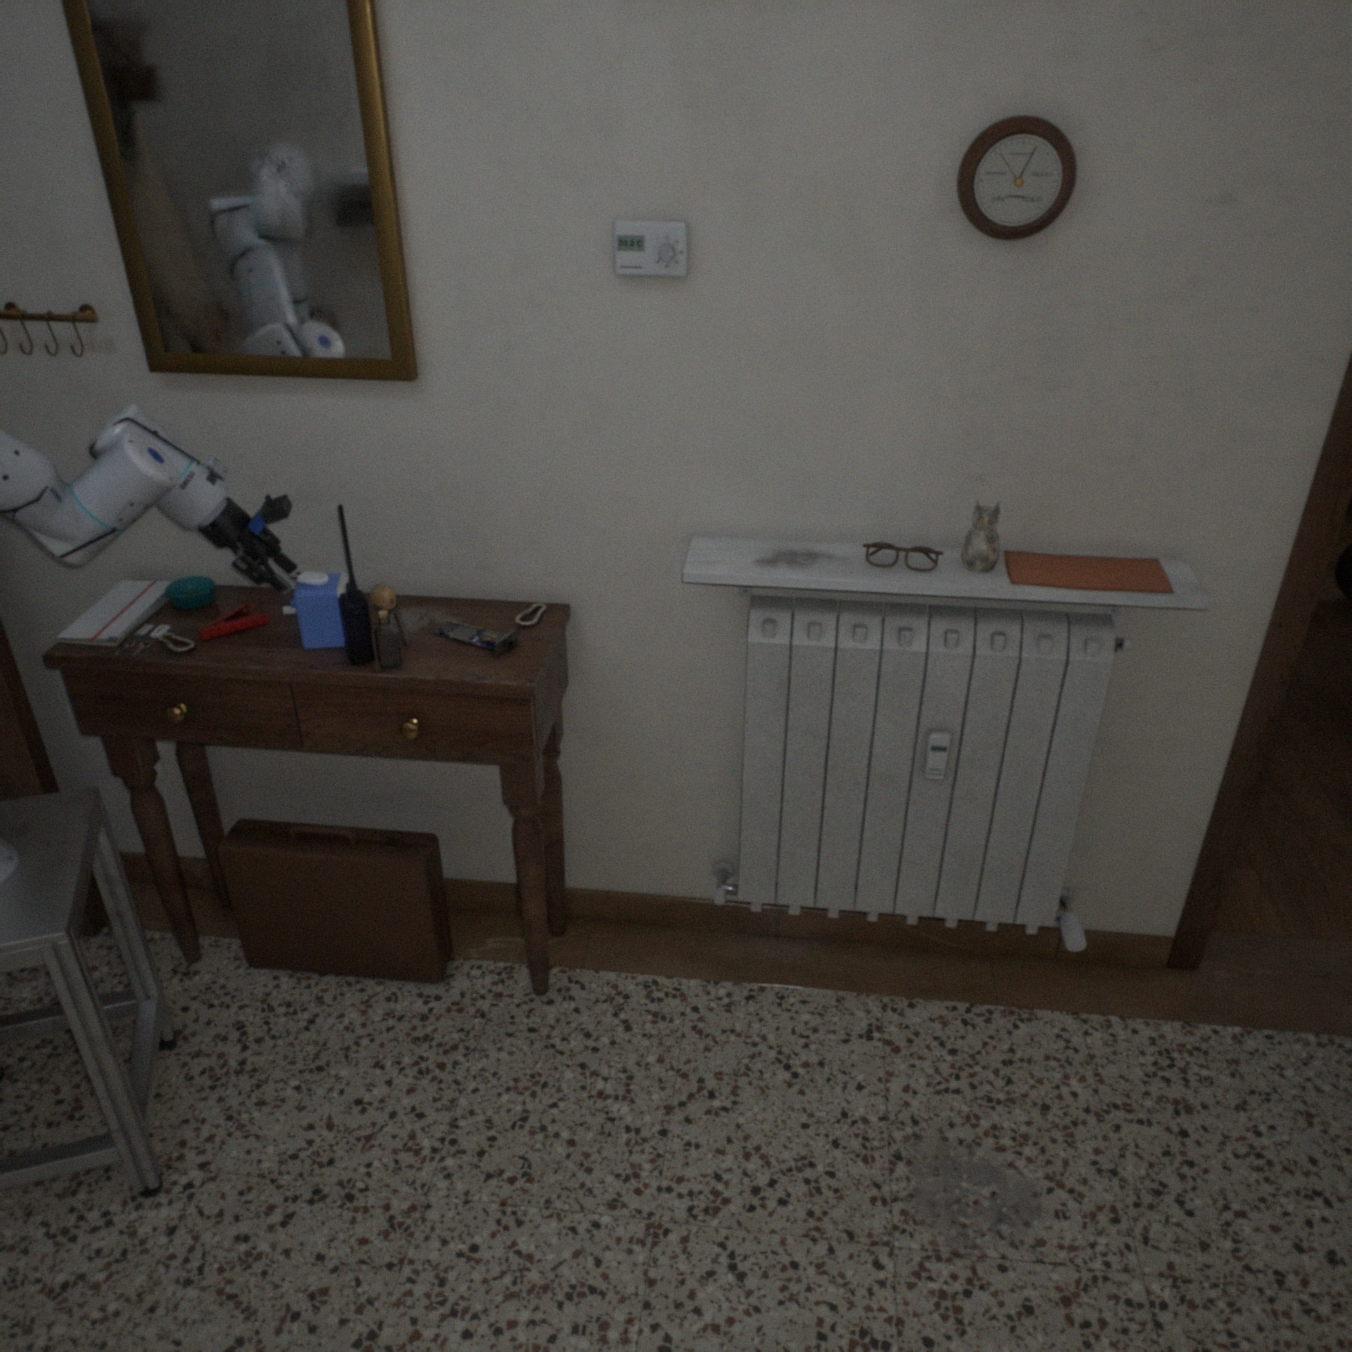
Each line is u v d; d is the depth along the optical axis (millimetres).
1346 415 1810
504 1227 1918
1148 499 1927
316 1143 2059
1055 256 1751
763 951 2475
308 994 2368
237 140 1785
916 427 1911
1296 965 2438
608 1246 1888
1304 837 2811
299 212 1830
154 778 2205
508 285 1872
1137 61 1608
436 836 2294
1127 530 1959
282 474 2097
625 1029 2287
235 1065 2210
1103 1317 1786
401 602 2155
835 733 2111
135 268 1903
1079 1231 1911
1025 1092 2155
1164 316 1776
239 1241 1896
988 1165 2019
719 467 1989
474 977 2409
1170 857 2295
